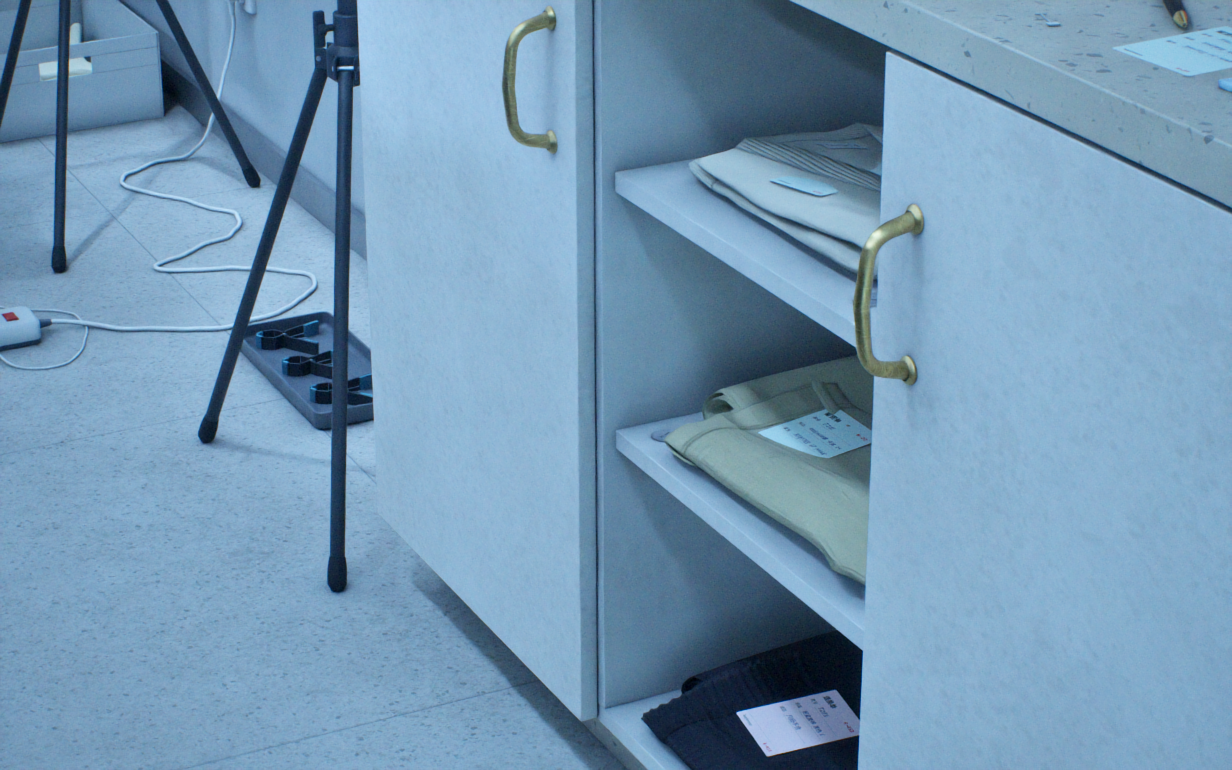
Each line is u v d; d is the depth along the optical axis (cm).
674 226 217.0
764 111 230.1
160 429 329.8
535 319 238.4
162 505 310.0
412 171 258.9
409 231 262.6
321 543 300.9
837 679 245.1
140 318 363.8
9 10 476.2
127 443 325.9
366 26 262.9
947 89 171.1
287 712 266.3
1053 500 168.9
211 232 395.2
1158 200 153.1
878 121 236.1
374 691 270.2
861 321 177.9
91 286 375.0
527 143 226.3
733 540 217.9
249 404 336.8
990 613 178.2
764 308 237.7
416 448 272.2
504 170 238.5
